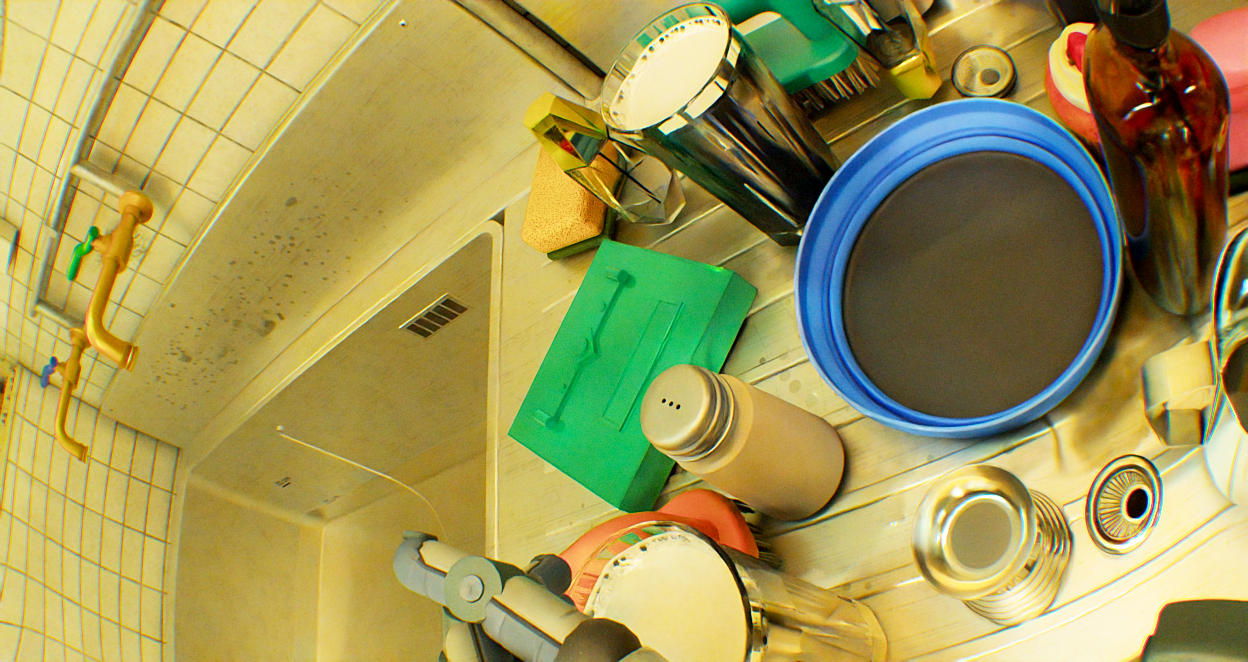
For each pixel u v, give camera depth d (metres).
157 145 0.652
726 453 0.312
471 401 0.966
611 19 0.579
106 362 0.994
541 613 0.168
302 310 0.892
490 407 0.586
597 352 0.481
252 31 0.562
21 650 0.745
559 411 0.485
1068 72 0.269
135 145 0.643
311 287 0.854
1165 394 0.181
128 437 1.164
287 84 0.623
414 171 0.712
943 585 0.238
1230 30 0.202
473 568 0.177
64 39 0.469
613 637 0.161
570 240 0.563
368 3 0.562
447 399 0.959
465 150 0.695
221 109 0.633
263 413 0.979
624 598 0.268
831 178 0.392
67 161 0.584
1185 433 0.220
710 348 0.432
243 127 0.658
